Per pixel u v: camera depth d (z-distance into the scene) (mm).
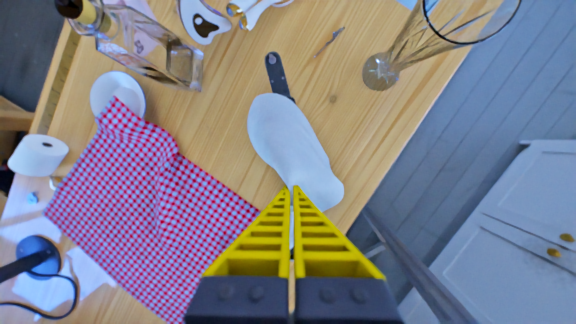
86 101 373
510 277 864
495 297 875
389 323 53
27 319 458
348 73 324
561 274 737
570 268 720
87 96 371
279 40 327
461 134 1175
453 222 1247
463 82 1138
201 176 370
